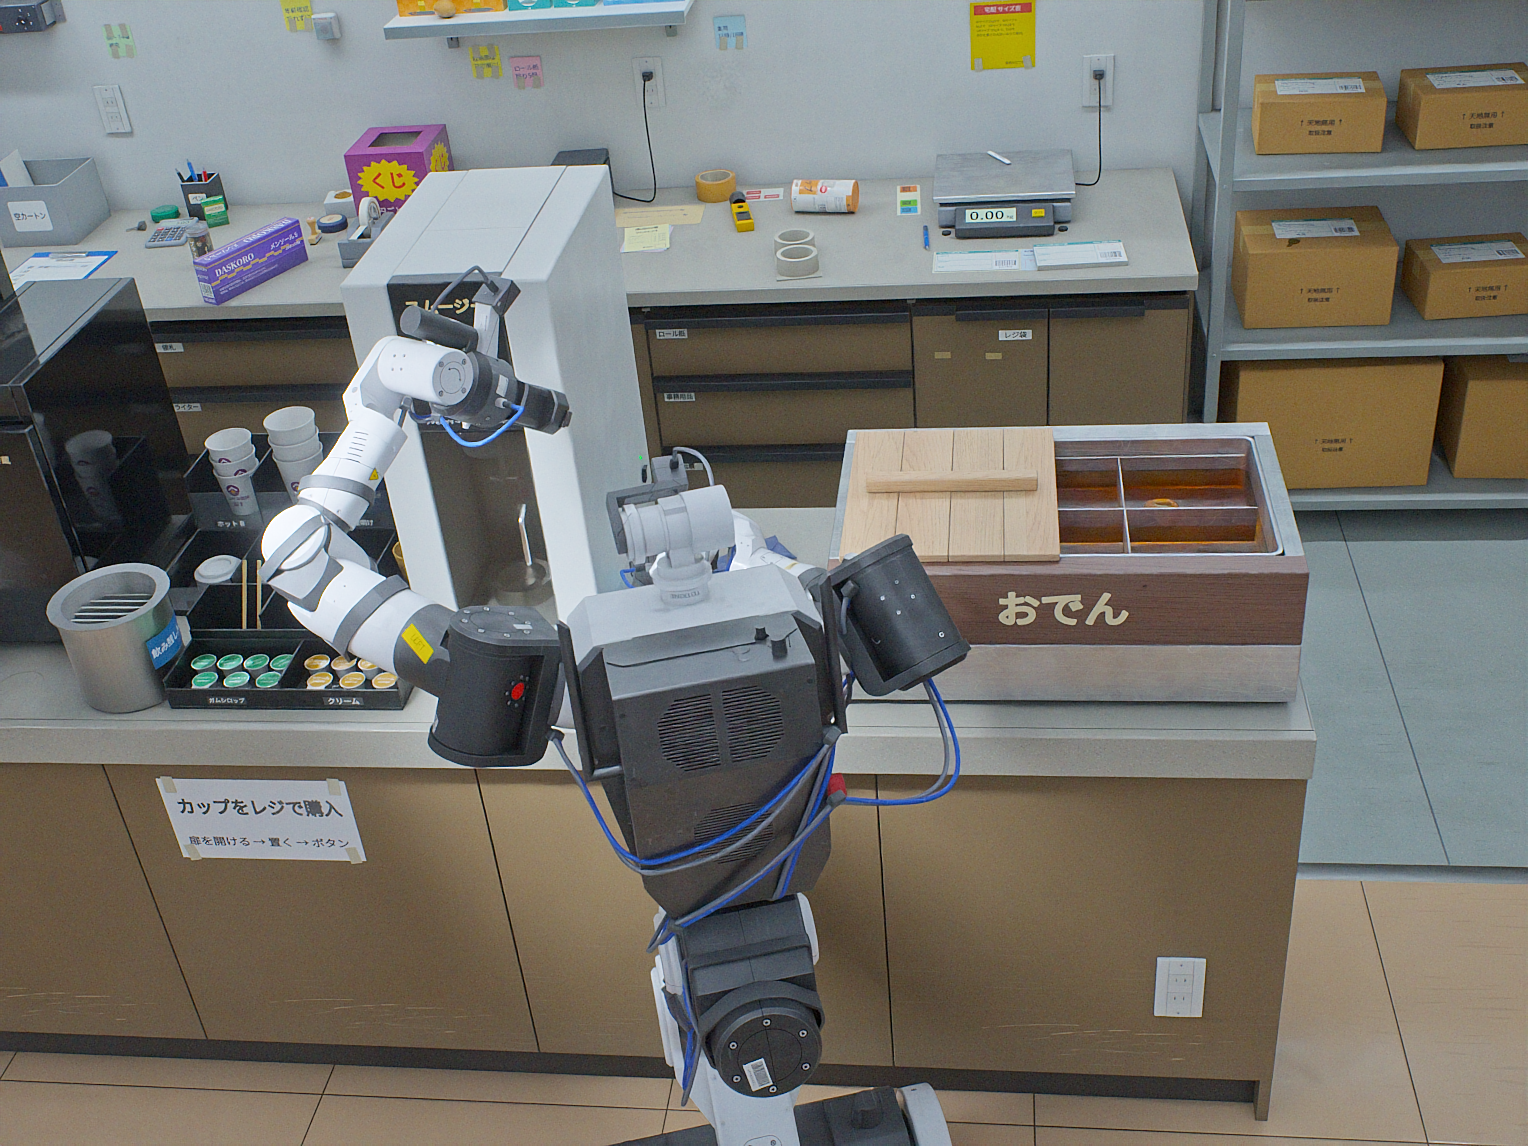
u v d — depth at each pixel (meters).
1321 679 3.575
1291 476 3.979
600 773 1.708
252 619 2.628
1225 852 2.364
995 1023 2.609
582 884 2.556
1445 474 3.995
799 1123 2.498
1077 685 2.277
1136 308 3.561
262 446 2.858
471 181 2.485
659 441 3.925
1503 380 3.826
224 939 2.725
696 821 1.662
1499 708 3.444
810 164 4.142
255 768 2.508
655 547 1.733
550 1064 2.848
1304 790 2.287
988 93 3.992
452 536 2.439
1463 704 3.465
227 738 2.443
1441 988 2.847
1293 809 2.307
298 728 2.419
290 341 3.901
